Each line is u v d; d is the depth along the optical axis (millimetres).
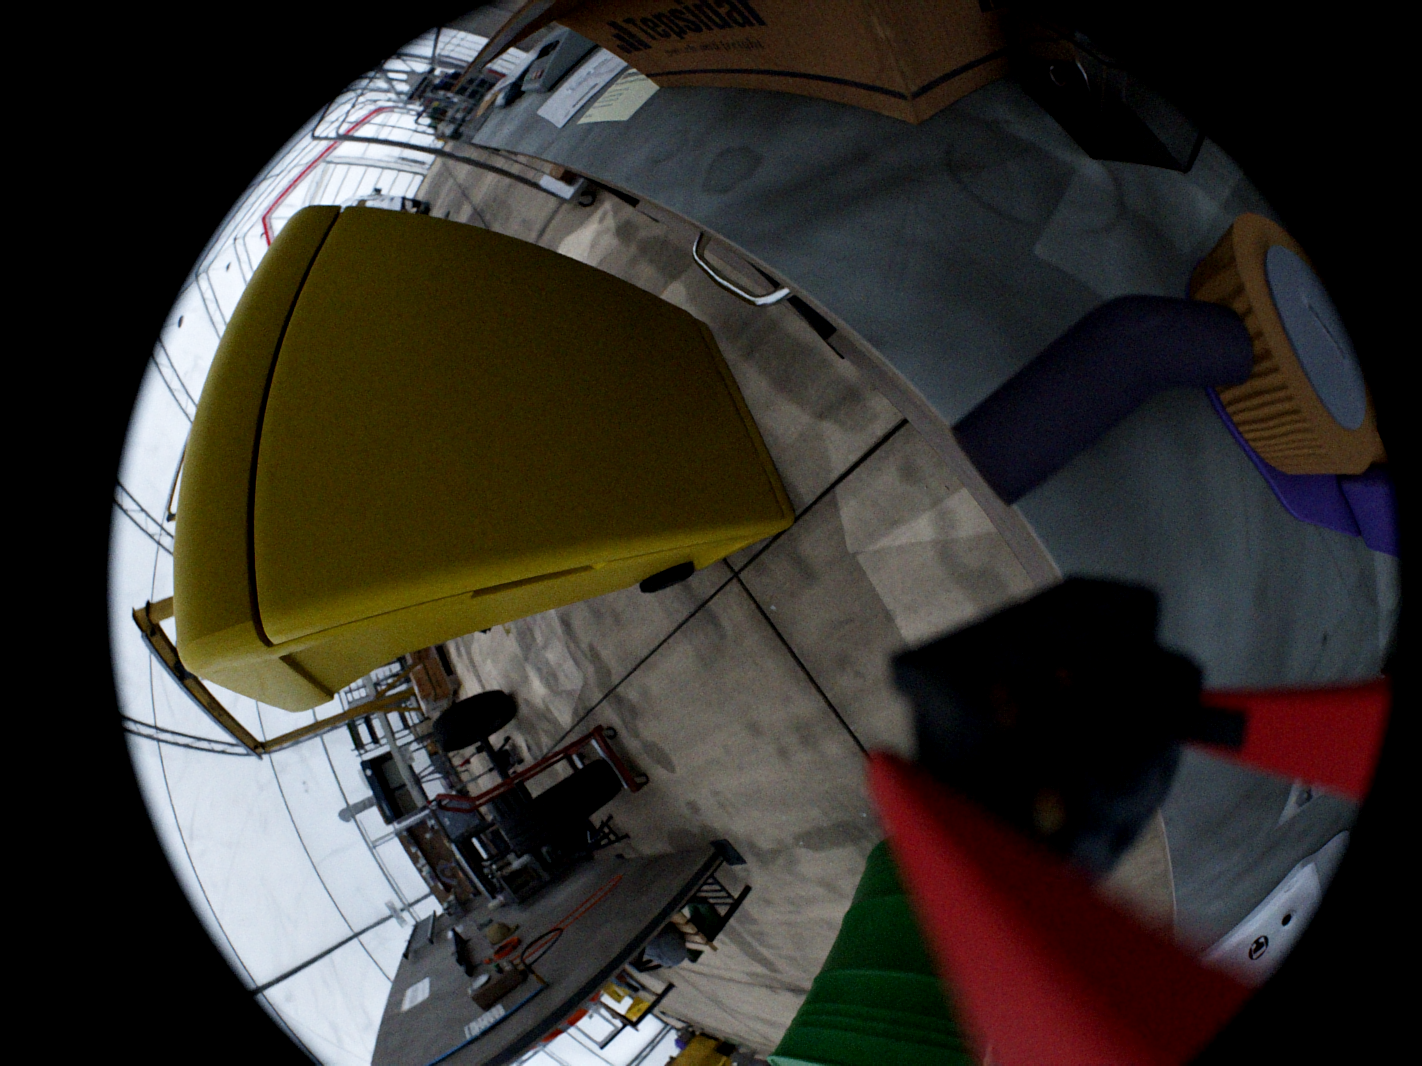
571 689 1983
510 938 1406
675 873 1505
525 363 478
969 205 99
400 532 288
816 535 1112
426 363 333
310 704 401
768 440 1120
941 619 980
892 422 935
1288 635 56
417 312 317
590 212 1273
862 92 79
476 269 410
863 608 1087
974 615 932
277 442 160
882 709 1117
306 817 2725
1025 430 88
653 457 673
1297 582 51
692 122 140
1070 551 122
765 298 241
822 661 1186
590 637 1768
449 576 332
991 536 872
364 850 3383
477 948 1351
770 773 1390
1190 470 84
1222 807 78
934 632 997
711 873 1569
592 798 1483
